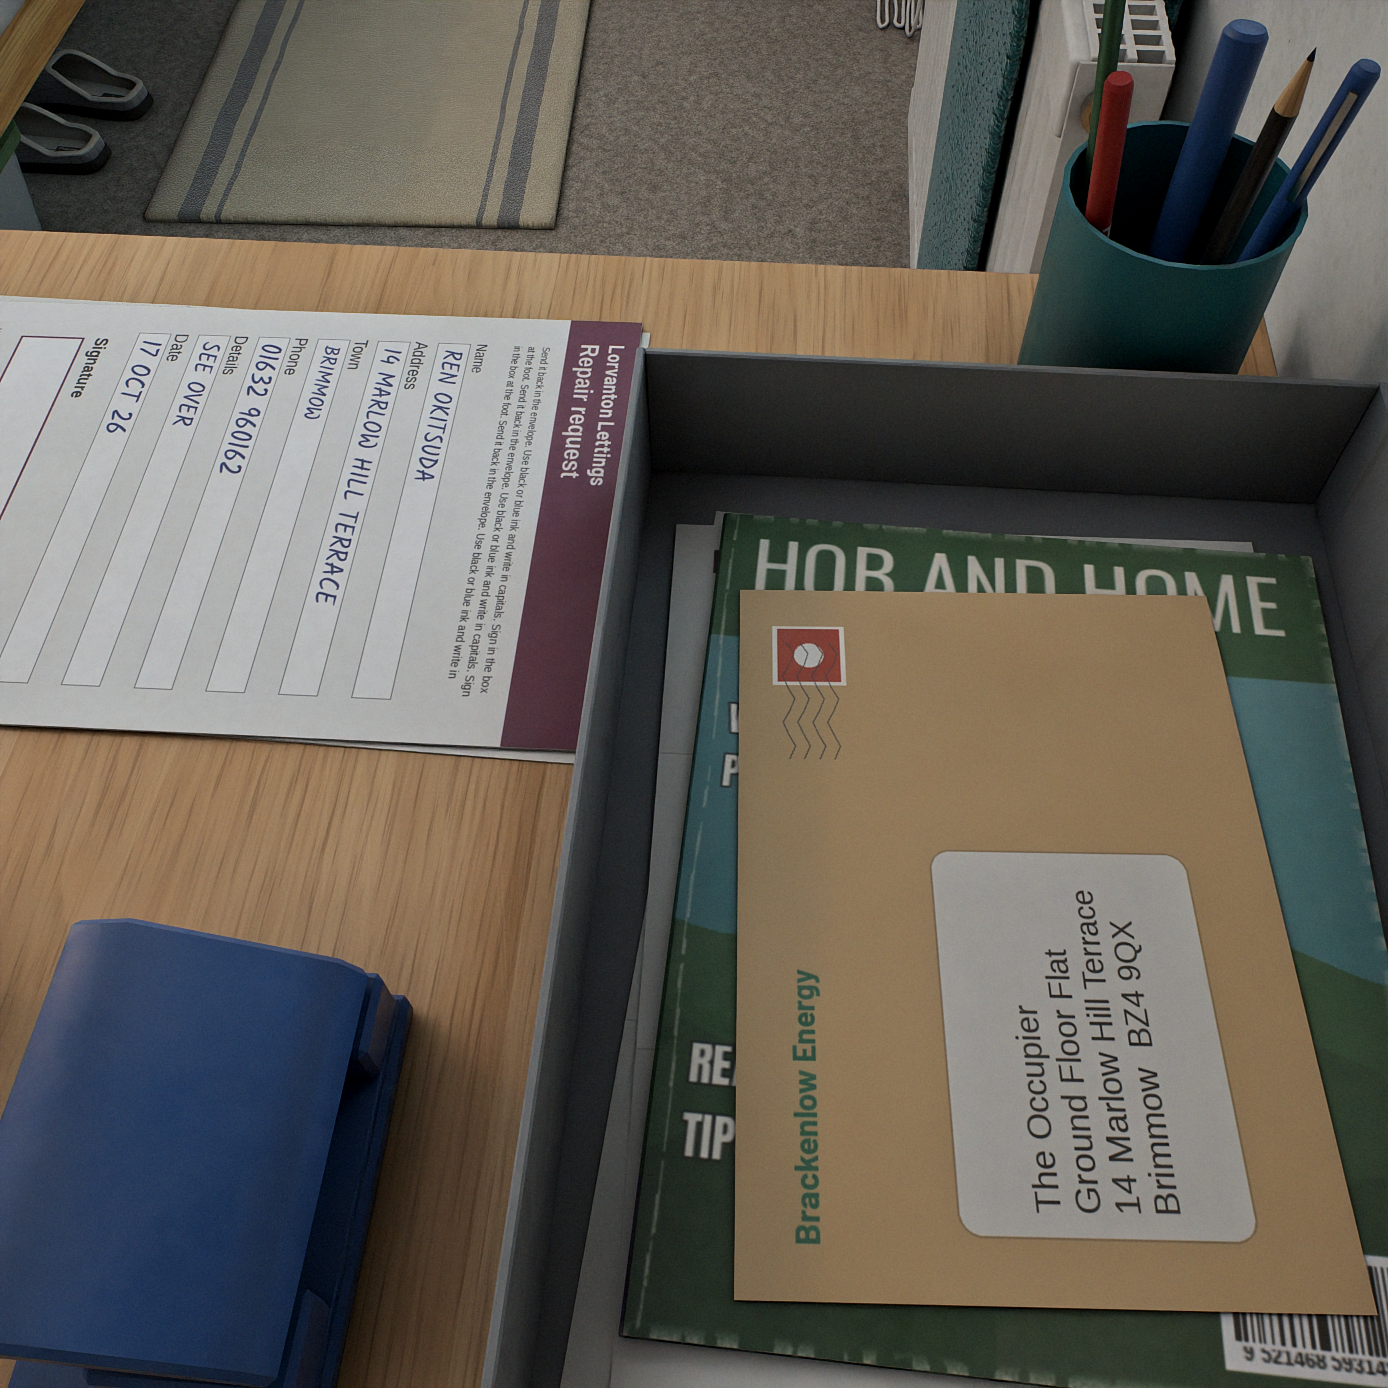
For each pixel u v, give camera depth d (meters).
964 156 0.956
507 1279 0.290
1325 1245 0.340
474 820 0.424
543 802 0.427
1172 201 0.470
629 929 0.399
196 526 0.491
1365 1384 0.323
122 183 1.815
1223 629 0.451
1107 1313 0.333
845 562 0.469
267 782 0.432
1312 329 0.559
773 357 0.453
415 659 0.456
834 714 0.431
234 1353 0.293
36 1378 0.325
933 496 0.495
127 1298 0.291
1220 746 0.423
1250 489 0.487
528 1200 0.310
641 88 1.930
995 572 0.466
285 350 0.543
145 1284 0.294
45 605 0.471
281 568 0.479
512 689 0.449
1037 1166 0.351
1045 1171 0.350
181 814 0.426
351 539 0.487
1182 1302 0.333
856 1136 0.356
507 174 1.802
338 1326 0.332
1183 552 0.470
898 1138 0.355
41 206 1.788
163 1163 0.307
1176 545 0.479
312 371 0.536
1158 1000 0.376
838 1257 0.339
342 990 0.343
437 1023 0.387
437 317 0.554
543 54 1.962
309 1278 0.334
